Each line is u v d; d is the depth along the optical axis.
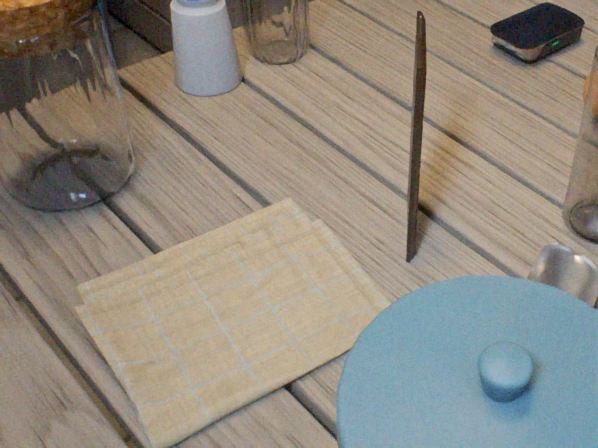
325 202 0.624
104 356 0.494
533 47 0.792
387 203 0.629
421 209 0.636
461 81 0.779
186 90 0.722
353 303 0.541
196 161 0.650
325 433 0.465
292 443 0.458
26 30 0.491
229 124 0.693
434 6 0.899
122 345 0.491
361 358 0.325
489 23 0.878
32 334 0.503
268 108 0.717
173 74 0.748
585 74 0.810
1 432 0.449
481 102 0.753
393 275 0.568
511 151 0.696
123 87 0.726
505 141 0.707
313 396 0.484
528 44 0.794
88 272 0.547
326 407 0.479
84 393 0.473
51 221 0.583
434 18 0.877
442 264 0.581
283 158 0.662
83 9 0.520
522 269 0.583
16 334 0.502
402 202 0.631
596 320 0.351
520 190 0.655
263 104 0.721
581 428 0.306
